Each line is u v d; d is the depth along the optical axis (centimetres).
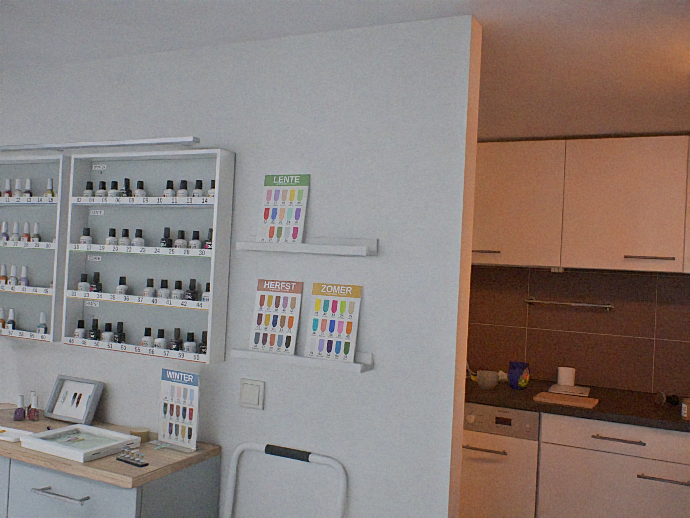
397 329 175.3
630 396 311.6
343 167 183.7
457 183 169.5
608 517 272.9
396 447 174.3
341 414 181.6
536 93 240.8
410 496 172.2
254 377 194.2
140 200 205.0
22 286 226.7
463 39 170.0
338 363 174.1
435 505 169.3
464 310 173.8
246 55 199.1
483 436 296.3
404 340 174.3
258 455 192.7
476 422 297.8
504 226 320.2
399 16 173.2
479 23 175.3
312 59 189.1
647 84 222.8
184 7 174.4
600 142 302.5
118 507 168.8
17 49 218.8
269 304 191.2
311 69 189.2
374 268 178.7
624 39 181.8
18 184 234.0
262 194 193.7
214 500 194.9
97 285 215.5
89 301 222.6
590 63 203.8
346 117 183.8
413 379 172.9
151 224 212.0
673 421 262.0
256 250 186.5
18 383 237.3
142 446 191.7
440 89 172.3
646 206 293.4
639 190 294.8
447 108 171.3
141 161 214.7
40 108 237.0
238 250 198.0
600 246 301.1
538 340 345.7
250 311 195.5
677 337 317.7
